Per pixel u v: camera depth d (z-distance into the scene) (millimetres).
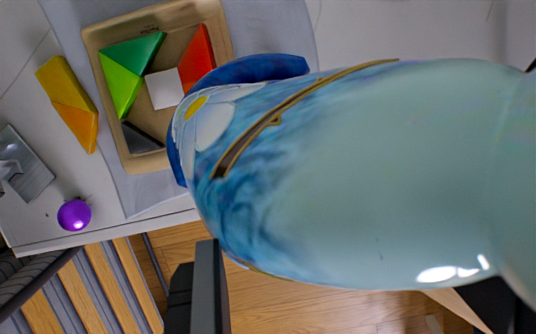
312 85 81
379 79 66
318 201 63
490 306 82
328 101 70
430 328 1342
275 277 89
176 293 83
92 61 393
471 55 371
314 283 77
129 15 365
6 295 581
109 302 821
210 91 117
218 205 85
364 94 64
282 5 371
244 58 152
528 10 354
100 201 457
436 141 52
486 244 52
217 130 94
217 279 80
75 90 399
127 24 375
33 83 418
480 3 355
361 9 367
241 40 385
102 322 754
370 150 57
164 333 72
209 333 66
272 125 77
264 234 73
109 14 388
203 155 94
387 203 56
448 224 53
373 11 367
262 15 376
